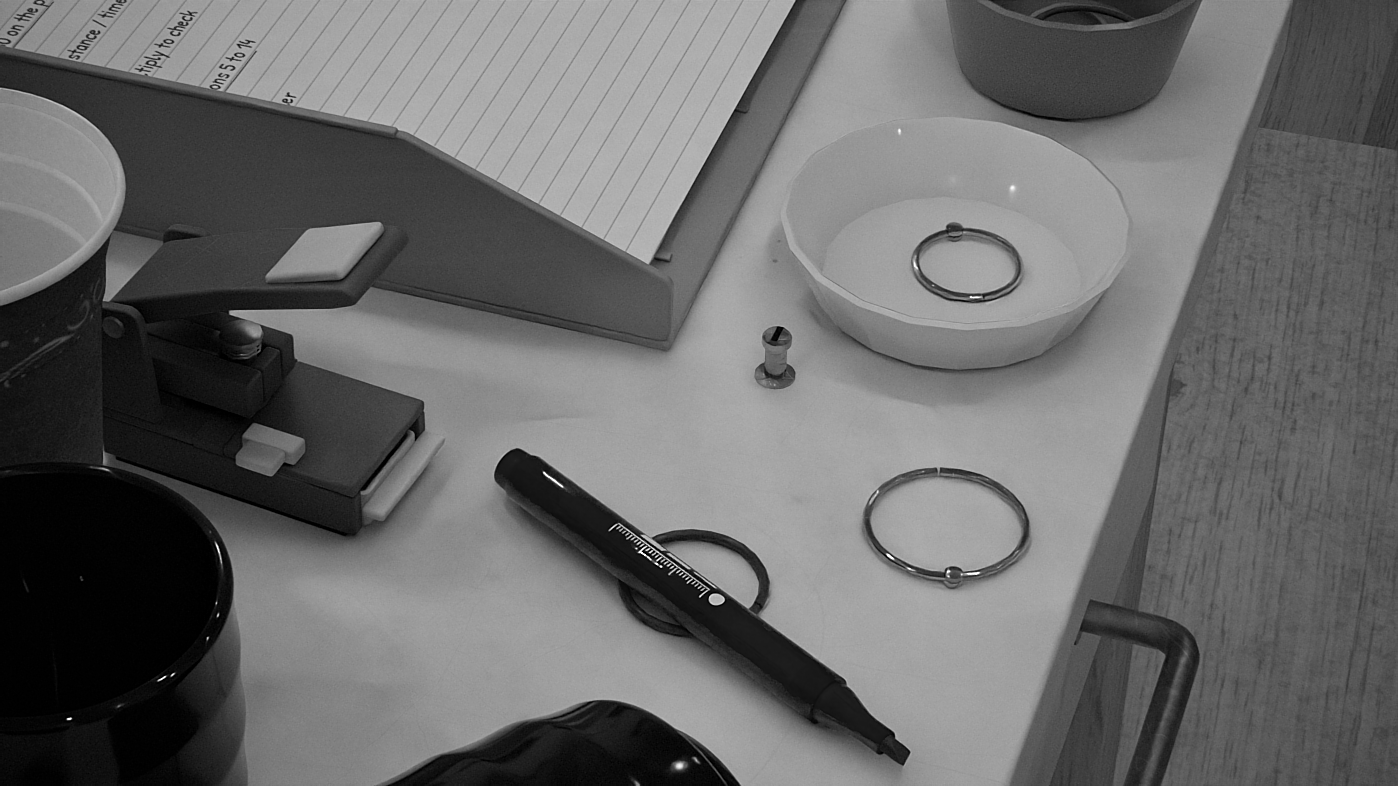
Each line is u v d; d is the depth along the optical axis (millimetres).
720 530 828
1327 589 1846
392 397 837
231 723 697
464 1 986
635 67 963
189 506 703
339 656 791
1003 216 919
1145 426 878
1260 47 991
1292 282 2050
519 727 678
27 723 656
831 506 835
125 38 968
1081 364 879
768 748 773
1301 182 2127
